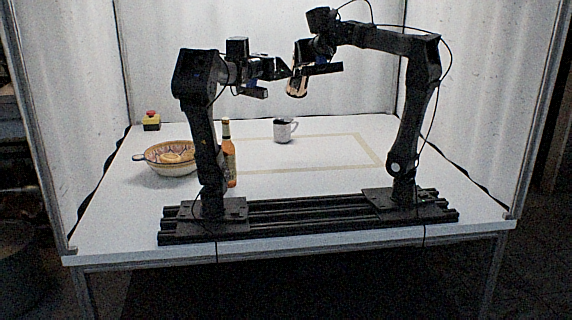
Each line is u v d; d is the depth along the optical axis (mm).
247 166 1554
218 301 1608
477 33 1396
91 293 1150
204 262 1139
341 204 1284
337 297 1632
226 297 1628
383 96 2113
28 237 1835
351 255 1873
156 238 1136
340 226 1161
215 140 1070
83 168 1314
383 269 1786
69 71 1215
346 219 1175
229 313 1552
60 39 1164
